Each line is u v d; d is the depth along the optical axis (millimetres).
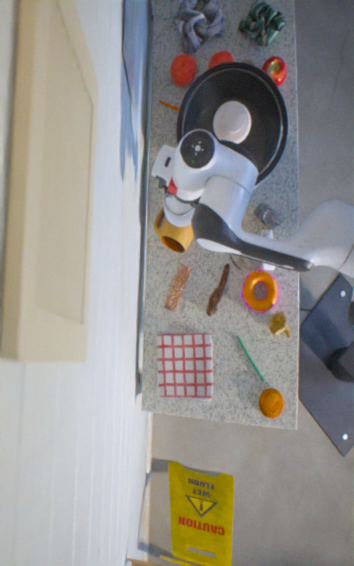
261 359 1500
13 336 384
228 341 1537
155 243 1641
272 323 1493
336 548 2095
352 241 979
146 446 2262
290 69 1553
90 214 665
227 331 1540
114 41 961
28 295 403
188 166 1057
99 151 829
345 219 986
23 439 459
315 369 2190
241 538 2232
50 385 552
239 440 2278
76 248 592
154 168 1222
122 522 1330
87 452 789
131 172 1332
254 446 2255
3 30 381
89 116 655
